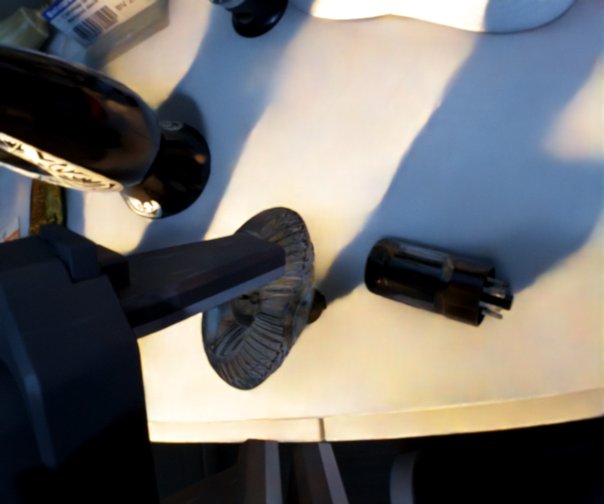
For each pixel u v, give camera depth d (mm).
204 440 378
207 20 397
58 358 88
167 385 363
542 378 244
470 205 276
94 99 244
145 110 282
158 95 411
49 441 88
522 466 856
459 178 281
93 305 98
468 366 264
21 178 504
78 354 91
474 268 244
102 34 455
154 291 116
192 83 394
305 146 333
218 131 372
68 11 424
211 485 175
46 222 436
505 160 269
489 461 890
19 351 85
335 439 327
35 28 479
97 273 103
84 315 96
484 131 277
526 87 268
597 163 244
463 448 1092
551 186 255
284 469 1301
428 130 294
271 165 344
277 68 354
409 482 960
